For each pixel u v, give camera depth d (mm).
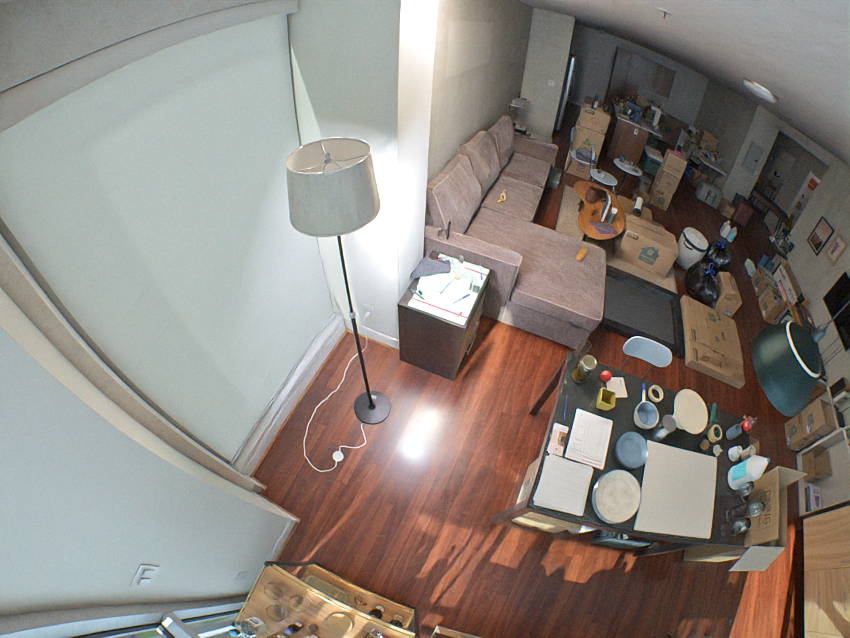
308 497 1957
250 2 753
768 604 1092
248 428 1982
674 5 653
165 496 752
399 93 1253
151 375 1135
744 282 3693
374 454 2192
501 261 2412
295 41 1147
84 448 449
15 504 240
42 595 244
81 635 285
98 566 430
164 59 649
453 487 2078
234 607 1134
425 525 1908
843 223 1882
